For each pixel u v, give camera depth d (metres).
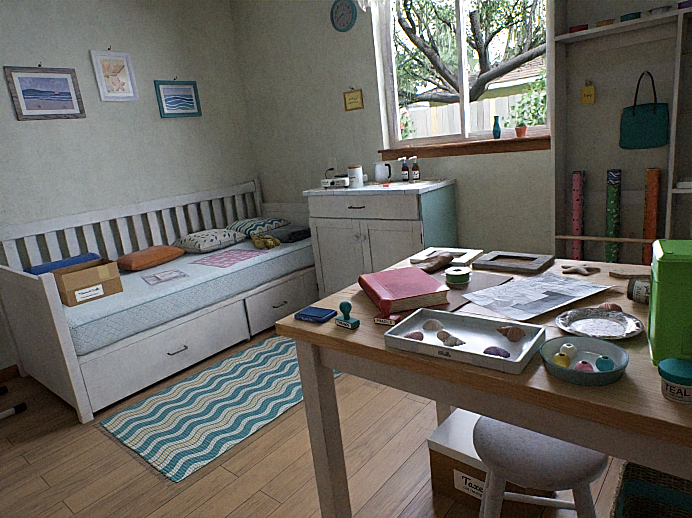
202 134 3.652
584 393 0.697
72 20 2.903
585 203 2.426
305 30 3.326
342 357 1.058
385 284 1.182
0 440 2.147
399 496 1.545
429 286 1.129
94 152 3.058
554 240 2.396
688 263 0.679
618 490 1.216
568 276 1.205
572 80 2.328
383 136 3.143
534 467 0.989
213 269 2.791
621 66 2.186
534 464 0.998
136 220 3.257
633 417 0.642
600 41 2.199
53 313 2.066
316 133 3.514
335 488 1.195
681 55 1.912
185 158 3.557
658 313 0.716
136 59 3.220
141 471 1.819
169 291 2.506
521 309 1.026
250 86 3.843
